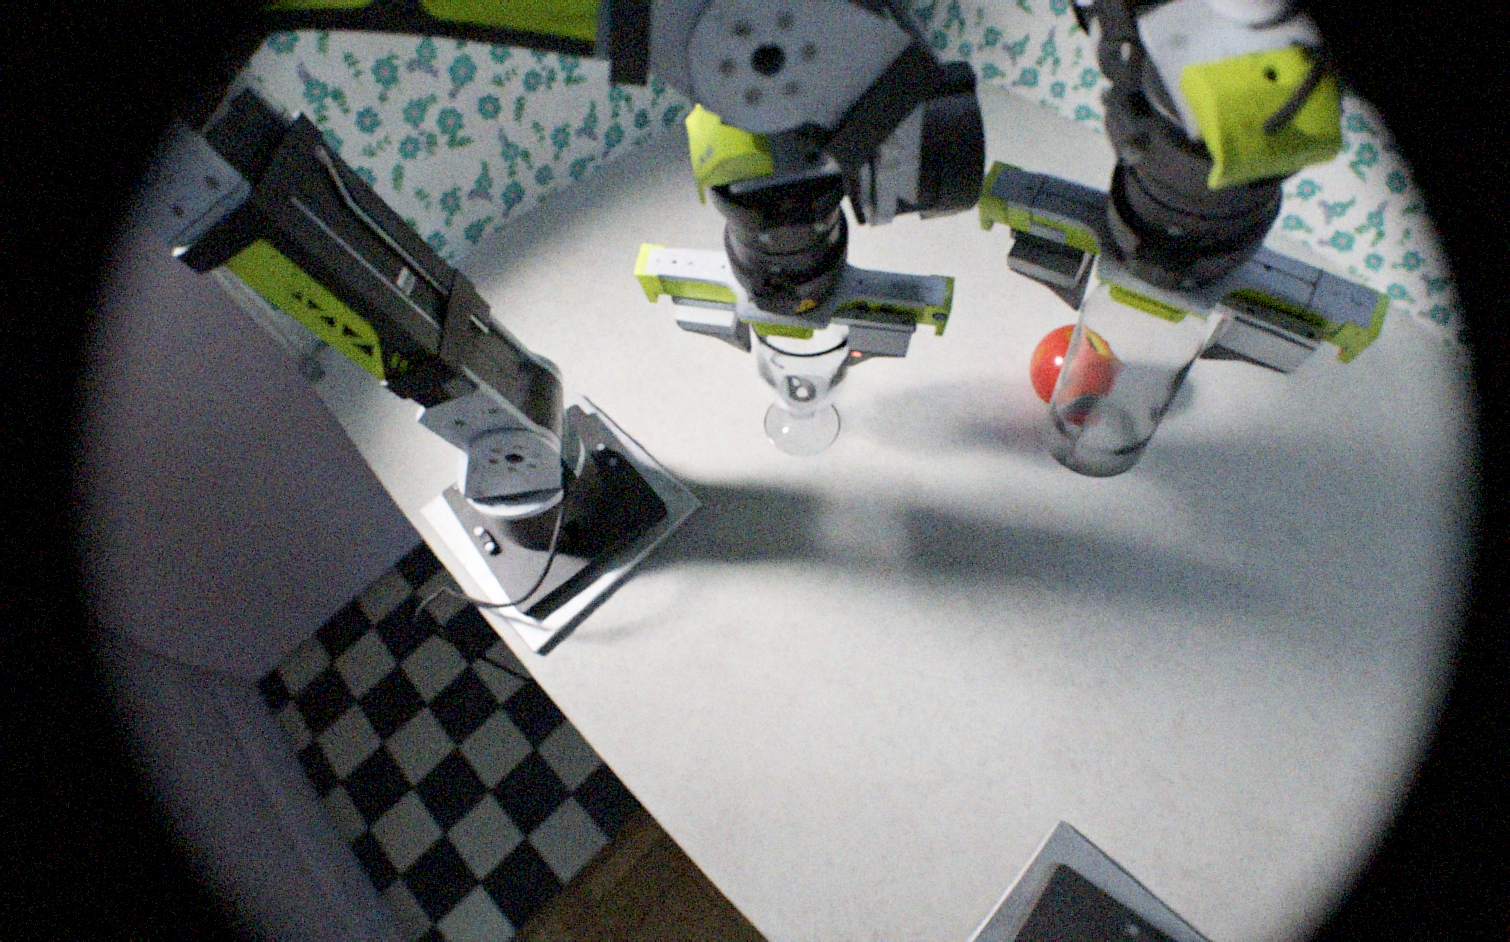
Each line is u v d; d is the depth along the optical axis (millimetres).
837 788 422
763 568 502
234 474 872
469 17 171
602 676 463
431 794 1049
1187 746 424
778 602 488
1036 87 802
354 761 1075
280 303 254
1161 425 558
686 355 612
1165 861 388
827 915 384
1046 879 373
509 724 1110
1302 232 673
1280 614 468
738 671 463
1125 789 413
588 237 701
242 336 768
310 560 1086
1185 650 458
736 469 547
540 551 488
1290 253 674
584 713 451
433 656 1172
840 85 209
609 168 765
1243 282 241
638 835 1017
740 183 250
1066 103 788
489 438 368
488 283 671
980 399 577
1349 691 434
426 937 934
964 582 492
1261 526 506
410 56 517
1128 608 477
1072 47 729
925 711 445
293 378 864
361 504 1107
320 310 262
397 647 1182
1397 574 478
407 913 952
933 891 388
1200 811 402
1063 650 463
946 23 825
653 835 1017
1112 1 177
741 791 423
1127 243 235
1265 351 261
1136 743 428
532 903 965
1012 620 476
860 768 428
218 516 888
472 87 581
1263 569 487
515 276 675
